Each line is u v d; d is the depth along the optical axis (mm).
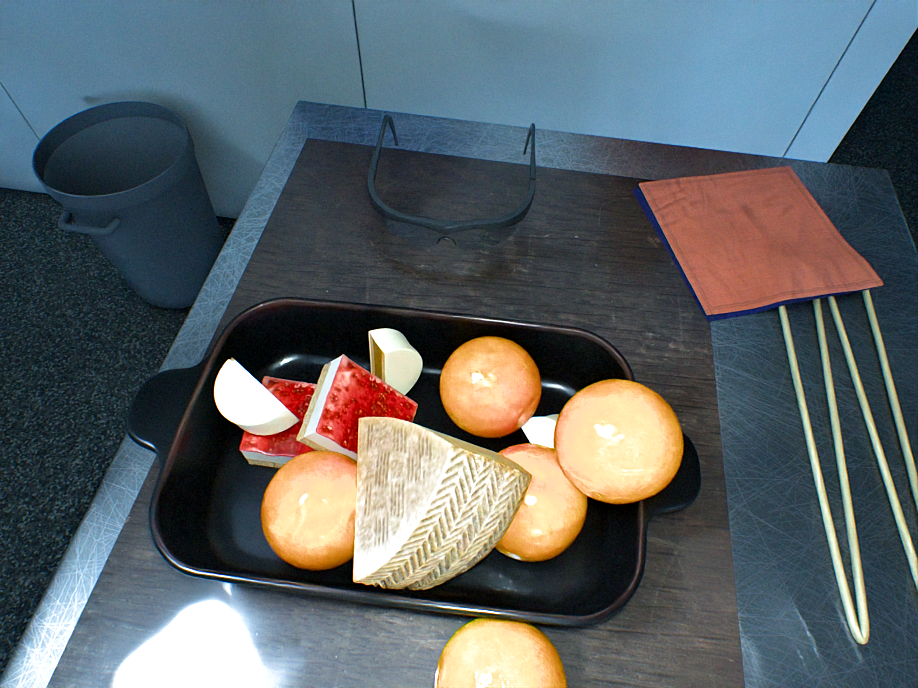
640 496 351
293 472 385
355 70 1358
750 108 1283
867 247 617
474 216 629
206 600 414
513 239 612
